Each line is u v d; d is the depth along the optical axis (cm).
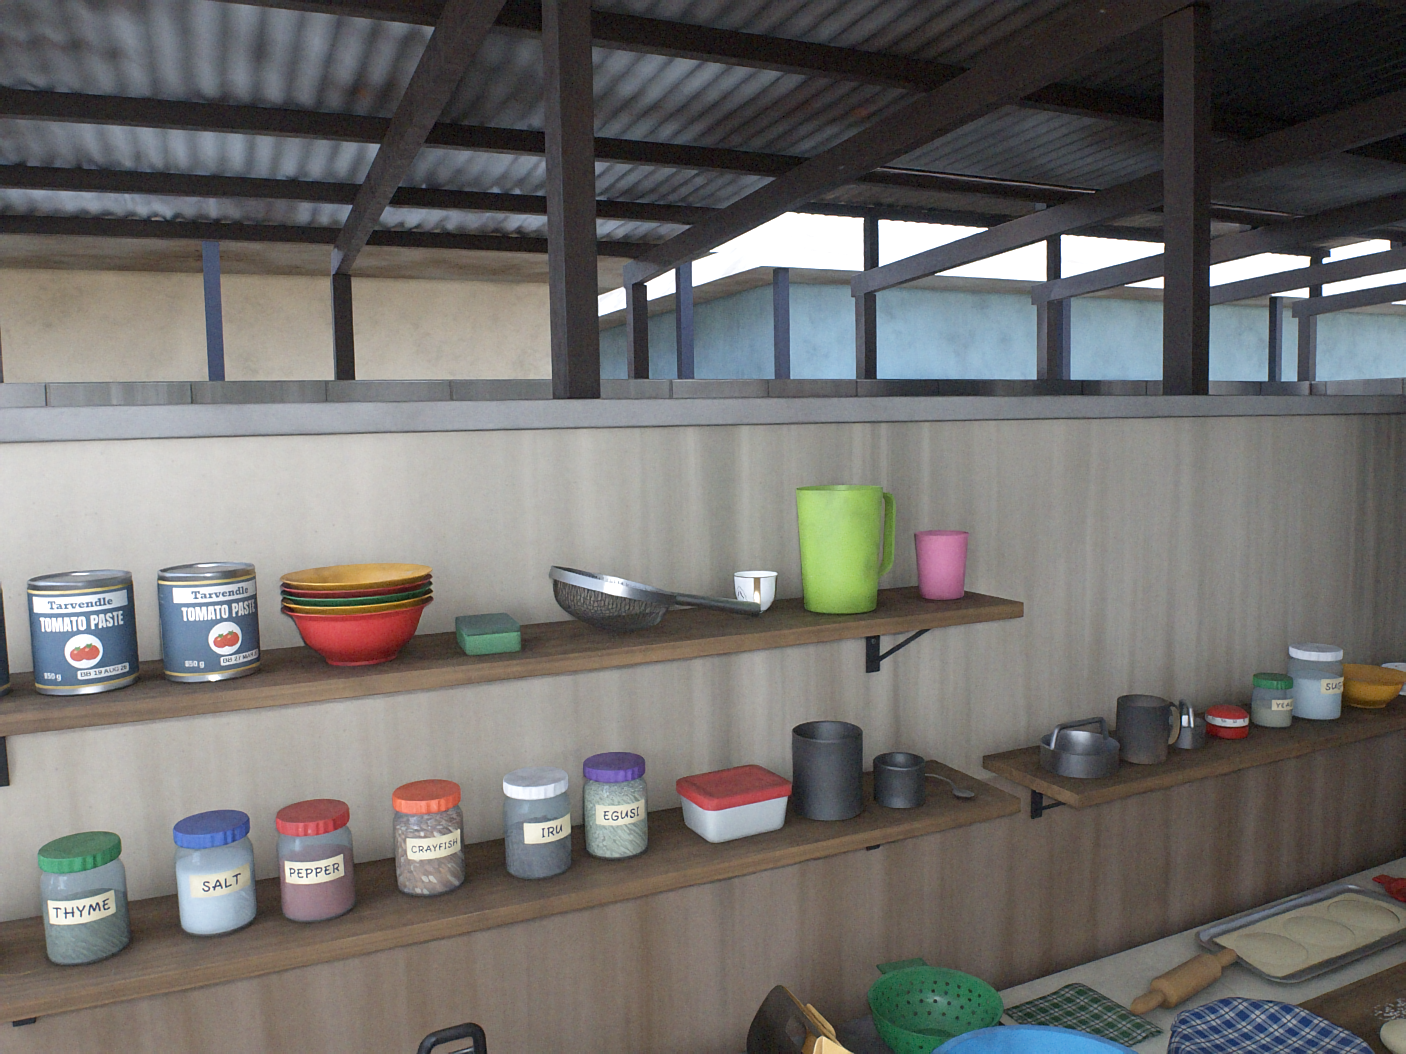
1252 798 206.7
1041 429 176.7
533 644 128.4
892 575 166.1
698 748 154.1
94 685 106.7
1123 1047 136.1
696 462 150.6
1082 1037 138.8
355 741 133.6
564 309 142.7
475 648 122.4
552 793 128.7
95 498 119.4
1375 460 215.3
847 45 243.7
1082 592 183.2
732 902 158.4
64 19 209.2
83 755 120.7
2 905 118.1
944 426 168.2
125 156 296.0
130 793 123.0
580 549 144.3
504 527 139.7
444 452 135.7
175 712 105.5
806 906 164.1
